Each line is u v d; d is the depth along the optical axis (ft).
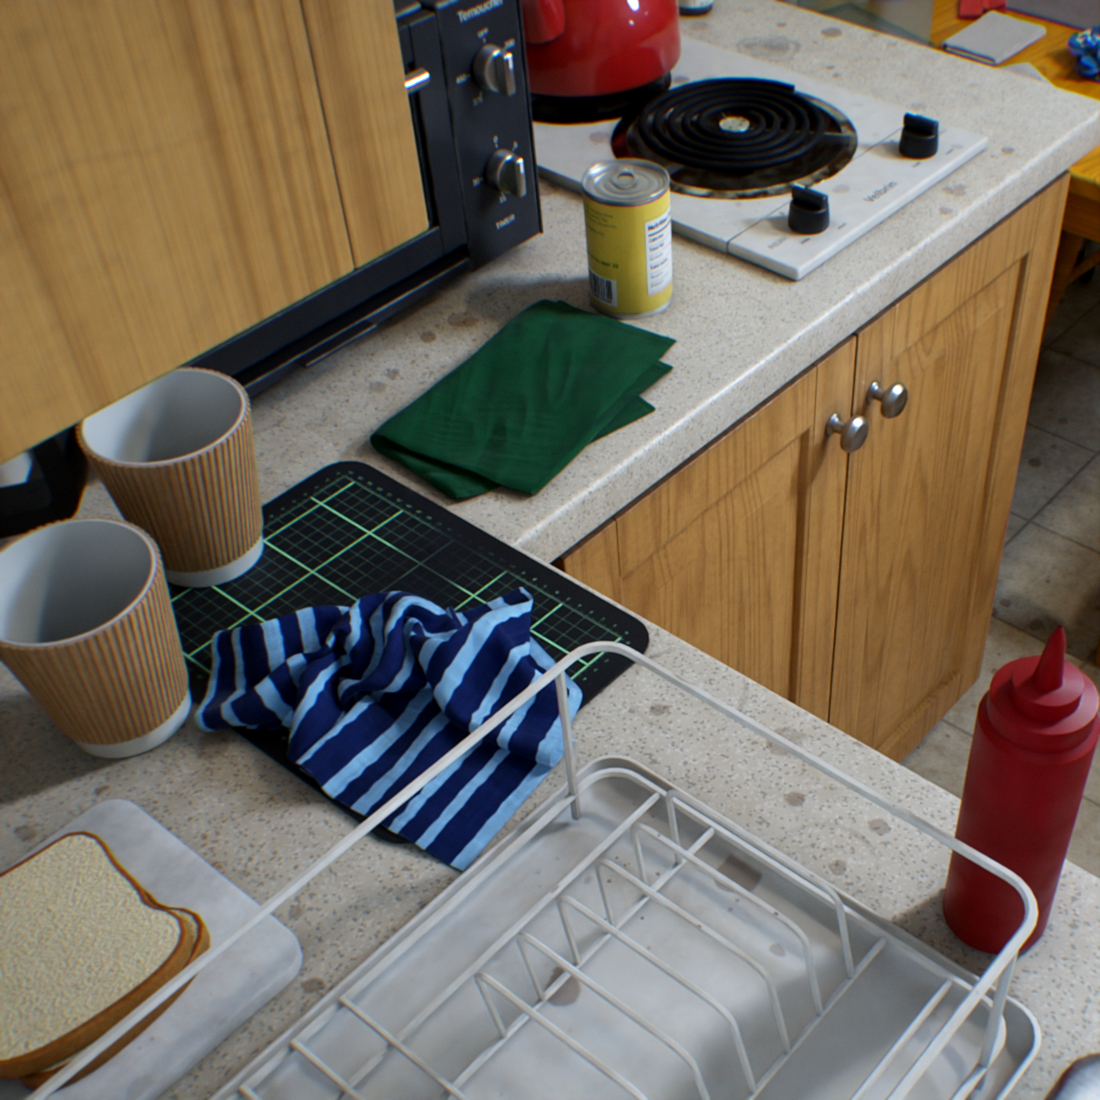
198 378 3.050
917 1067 1.865
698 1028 2.366
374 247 0.894
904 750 6.147
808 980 2.426
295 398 3.608
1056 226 4.901
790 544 4.460
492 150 3.750
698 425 3.587
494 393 3.558
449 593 3.095
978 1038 2.347
